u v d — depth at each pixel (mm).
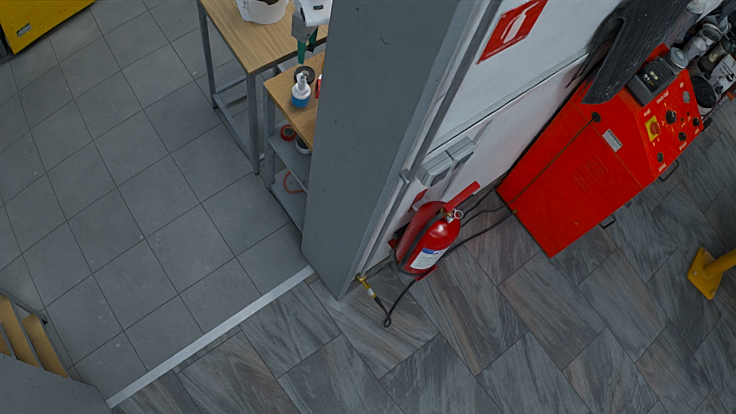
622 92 1738
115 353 2156
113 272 2282
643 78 1670
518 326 2481
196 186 2489
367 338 2361
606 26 1378
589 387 2420
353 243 1746
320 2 1122
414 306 2444
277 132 2088
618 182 1949
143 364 2165
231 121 2488
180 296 2298
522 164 2395
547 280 2585
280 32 1896
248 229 2455
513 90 1392
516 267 2585
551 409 2358
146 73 2664
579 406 2380
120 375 2127
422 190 1685
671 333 2584
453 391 2330
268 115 1933
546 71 1433
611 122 1824
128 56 2687
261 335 2296
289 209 2444
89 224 2338
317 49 2863
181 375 2177
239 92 2700
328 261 2130
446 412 2292
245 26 1885
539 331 2487
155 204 2426
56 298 2187
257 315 2324
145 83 2642
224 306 2315
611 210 2060
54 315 2158
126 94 2604
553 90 1727
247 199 2505
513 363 2414
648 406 2422
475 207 2657
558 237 2452
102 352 2146
